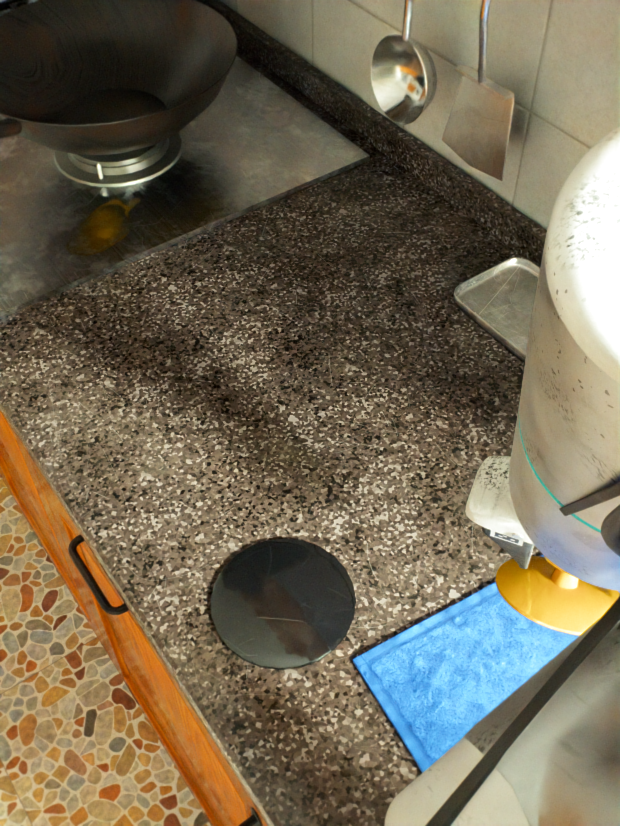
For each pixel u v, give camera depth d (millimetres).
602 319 221
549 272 235
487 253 1038
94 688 1641
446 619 730
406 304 982
